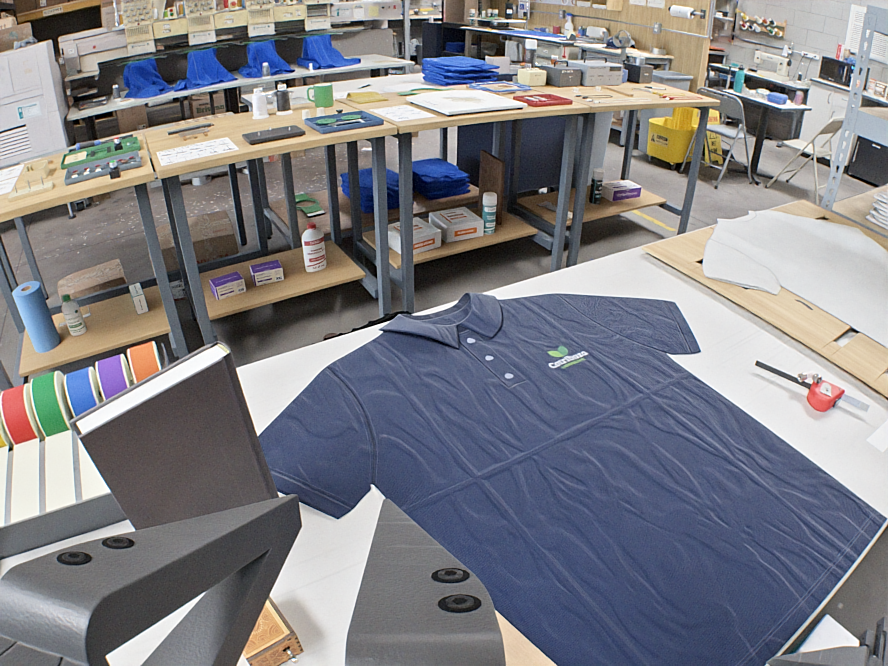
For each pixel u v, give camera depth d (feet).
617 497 2.007
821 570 1.648
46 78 9.976
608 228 11.217
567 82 8.954
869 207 4.964
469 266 9.729
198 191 13.178
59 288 7.869
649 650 1.487
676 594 1.645
